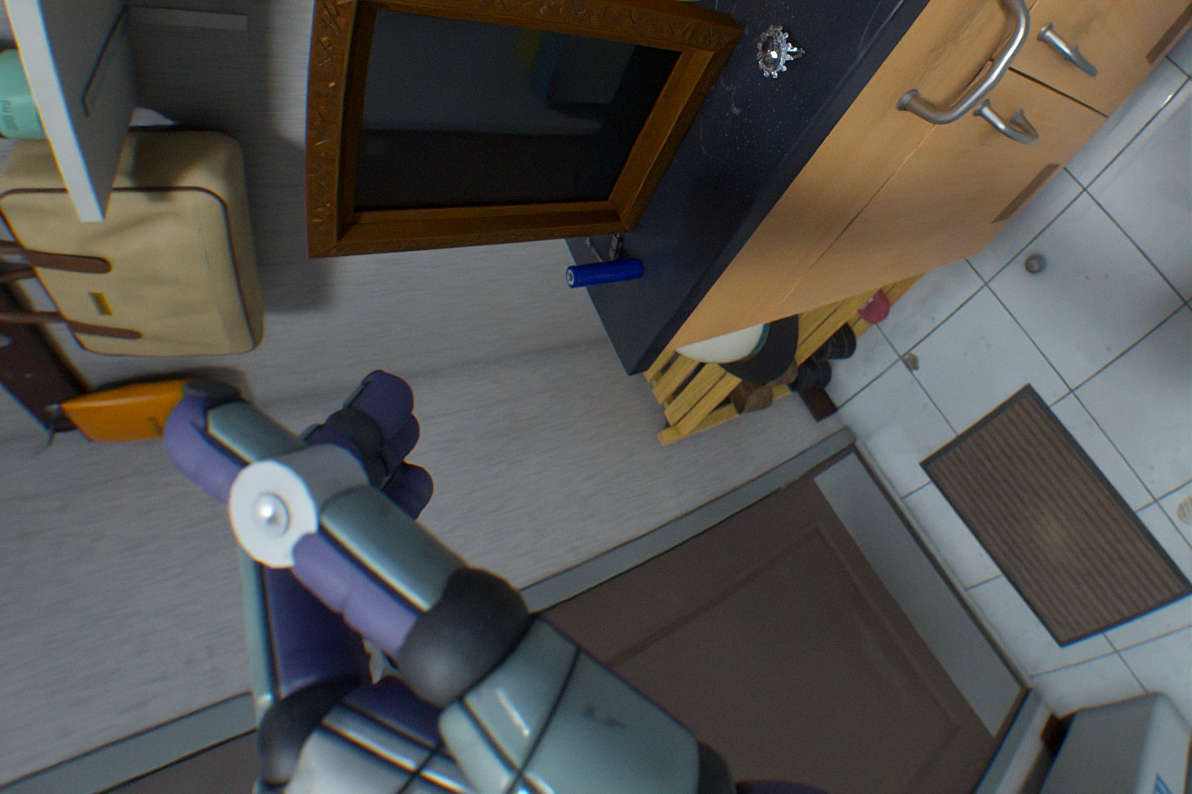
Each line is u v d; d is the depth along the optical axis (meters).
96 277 0.298
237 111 0.398
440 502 0.763
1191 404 0.852
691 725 0.687
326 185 0.256
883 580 1.096
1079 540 0.973
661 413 1.157
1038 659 1.005
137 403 0.454
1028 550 1.049
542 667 0.060
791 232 0.473
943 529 1.206
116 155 0.277
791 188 0.411
